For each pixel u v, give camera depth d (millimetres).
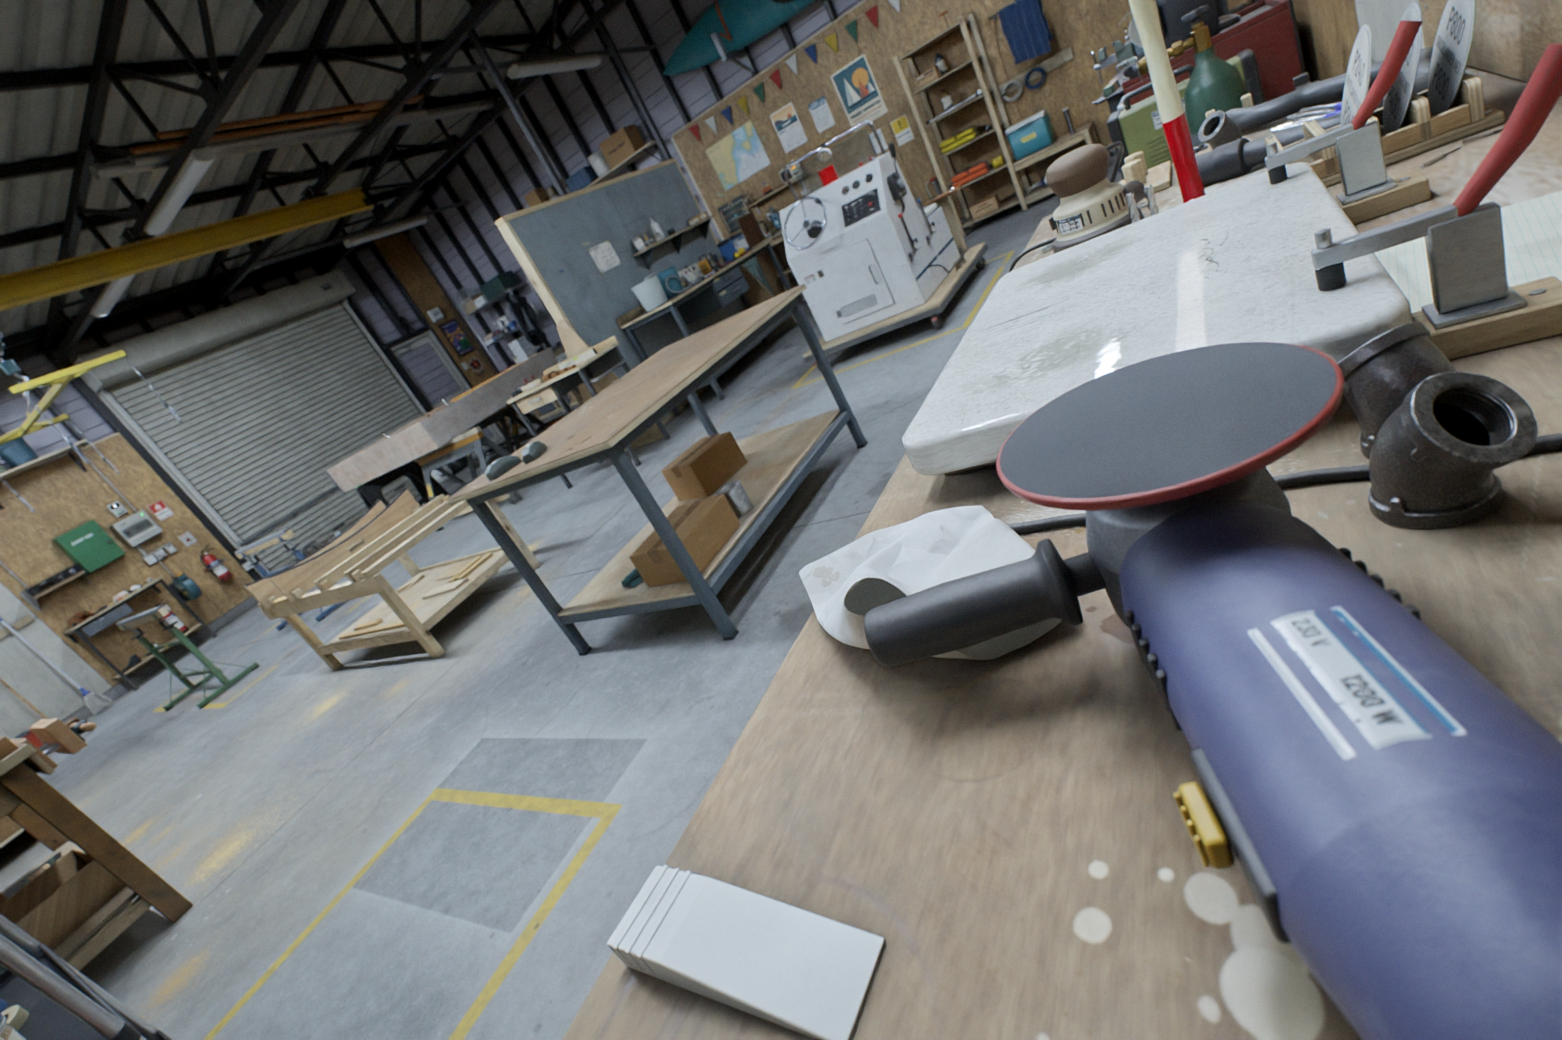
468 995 1580
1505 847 138
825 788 358
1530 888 132
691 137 8440
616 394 2900
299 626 4305
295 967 1974
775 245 8748
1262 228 580
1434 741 159
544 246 5538
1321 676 185
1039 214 6434
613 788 1989
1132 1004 219
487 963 1637
